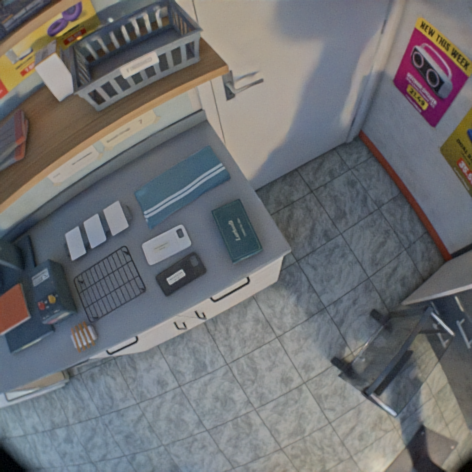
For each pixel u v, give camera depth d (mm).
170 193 1027
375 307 1672
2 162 524
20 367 834
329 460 1340
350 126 1892
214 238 965
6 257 850
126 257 965
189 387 1594
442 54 983
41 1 309
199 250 955
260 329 1694
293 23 903
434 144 1380
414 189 1757
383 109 1654
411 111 1425
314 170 2017
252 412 1515
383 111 1665
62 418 1509
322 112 1557
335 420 1446
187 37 493
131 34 648
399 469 1215
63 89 562
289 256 1832
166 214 998
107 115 546
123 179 1070
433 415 1345
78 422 1503
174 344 1695
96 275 950
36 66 465
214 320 1732
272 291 1767
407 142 1602
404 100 1430
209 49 588
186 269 928
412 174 1706
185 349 1680
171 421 1515
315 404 1500
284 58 1053
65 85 557
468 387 1110
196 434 1477
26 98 618
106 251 977
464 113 1058
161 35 622
